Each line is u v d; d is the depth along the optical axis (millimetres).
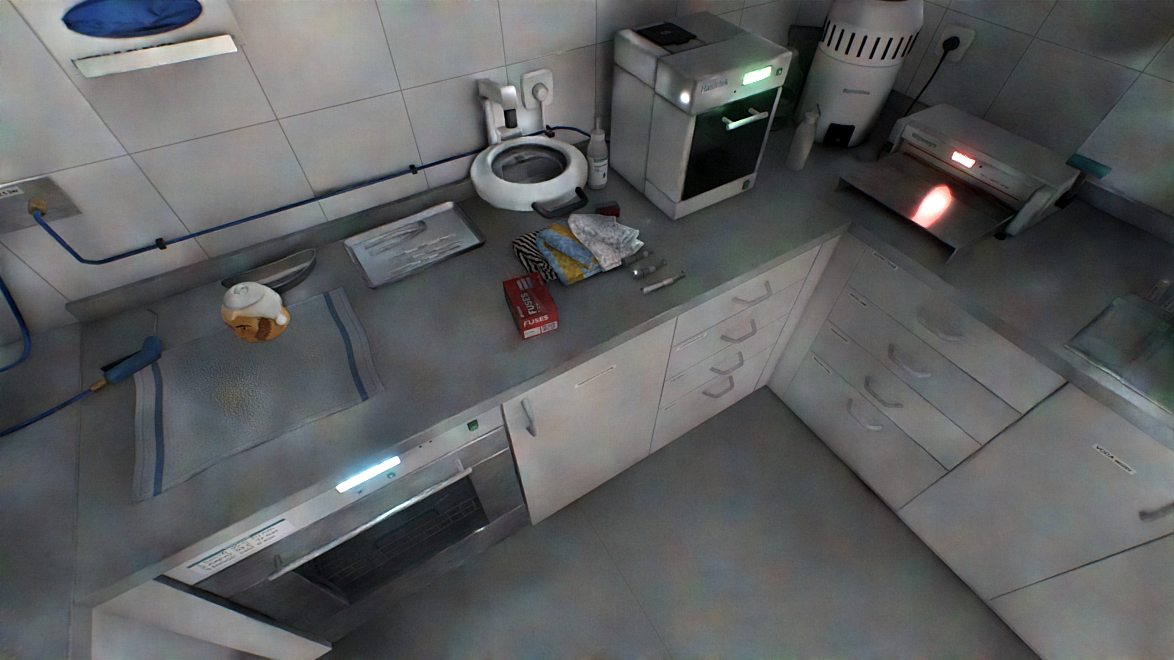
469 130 1227
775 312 1476
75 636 686
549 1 1127
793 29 1398
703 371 1476
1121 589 1111
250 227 1100
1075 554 1166
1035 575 1276
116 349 993
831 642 1454
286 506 817
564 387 1093
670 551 1610
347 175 1139
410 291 1106
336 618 1255
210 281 1111
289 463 843
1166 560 1014
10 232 889
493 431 1070
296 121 1013
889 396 1441
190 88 891
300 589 1068
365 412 907
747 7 1439
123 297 1038
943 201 1263
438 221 1259
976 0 1390
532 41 1166
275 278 1123
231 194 1037
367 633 1454
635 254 1167
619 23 1256
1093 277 1161
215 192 1019
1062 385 1064
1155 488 980
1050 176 1189
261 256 1135
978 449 1291
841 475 1784
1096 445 1036
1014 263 1189
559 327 1043
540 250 1125
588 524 1662
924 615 1502
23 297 962
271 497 805
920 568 1587
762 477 1775
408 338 1020
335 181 1134
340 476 841
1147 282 1152
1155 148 1213
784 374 1807
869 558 1604
